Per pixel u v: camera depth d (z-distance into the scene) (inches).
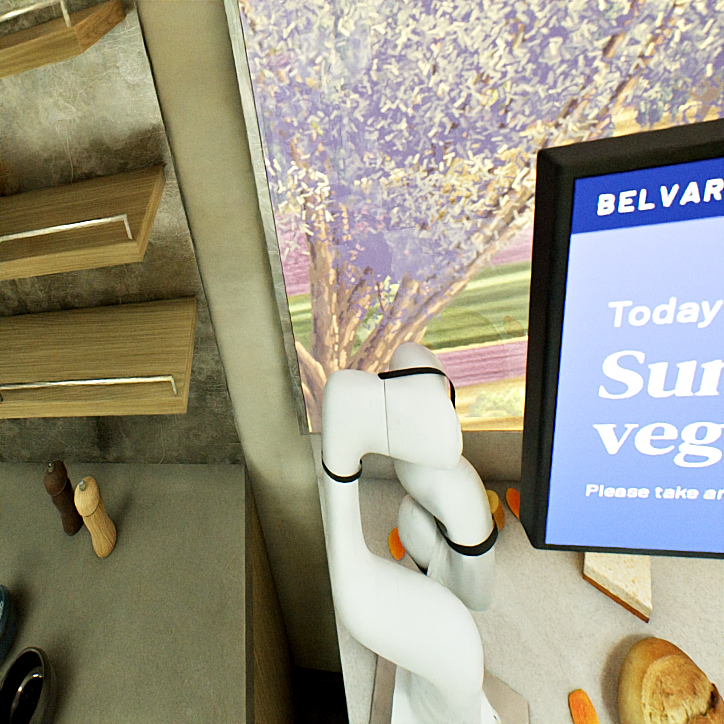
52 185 30.49
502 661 24.18
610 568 24.94
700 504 15.56
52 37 18.43
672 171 11.90
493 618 25.60
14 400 28.28
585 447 15.66
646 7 19.61
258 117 25.00
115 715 26.85
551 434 15.81
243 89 24.35
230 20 23.15
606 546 17.14
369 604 19.65
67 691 28.40
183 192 29.15
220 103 26.42
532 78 21.52
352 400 21.03
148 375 25.19
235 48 23.62
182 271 30.92
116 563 33.65
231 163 27.70
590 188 12.48
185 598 30.61
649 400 14.50
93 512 33.16
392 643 18.91
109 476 39.56
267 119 24.94
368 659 25.70
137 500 37.09
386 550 29.57
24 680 29.14
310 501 37.66
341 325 29.01
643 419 14.79
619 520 16.53
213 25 24.84
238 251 29.96
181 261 30.63
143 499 37.01
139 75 26.29
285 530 39.74
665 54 20.09
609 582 24.65
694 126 12.21
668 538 16.38
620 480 15.87
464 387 28.84
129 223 23.01
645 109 21.04
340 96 23.67
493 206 24.17
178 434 37.22
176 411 25.19
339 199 25.82
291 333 29.77
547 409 15.47
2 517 39.34
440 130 23.27
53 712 27.30
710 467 14.95
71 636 30.72
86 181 29.42
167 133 27.83
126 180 27.64
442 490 21.68
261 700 29.67
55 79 27.50
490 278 25.72
